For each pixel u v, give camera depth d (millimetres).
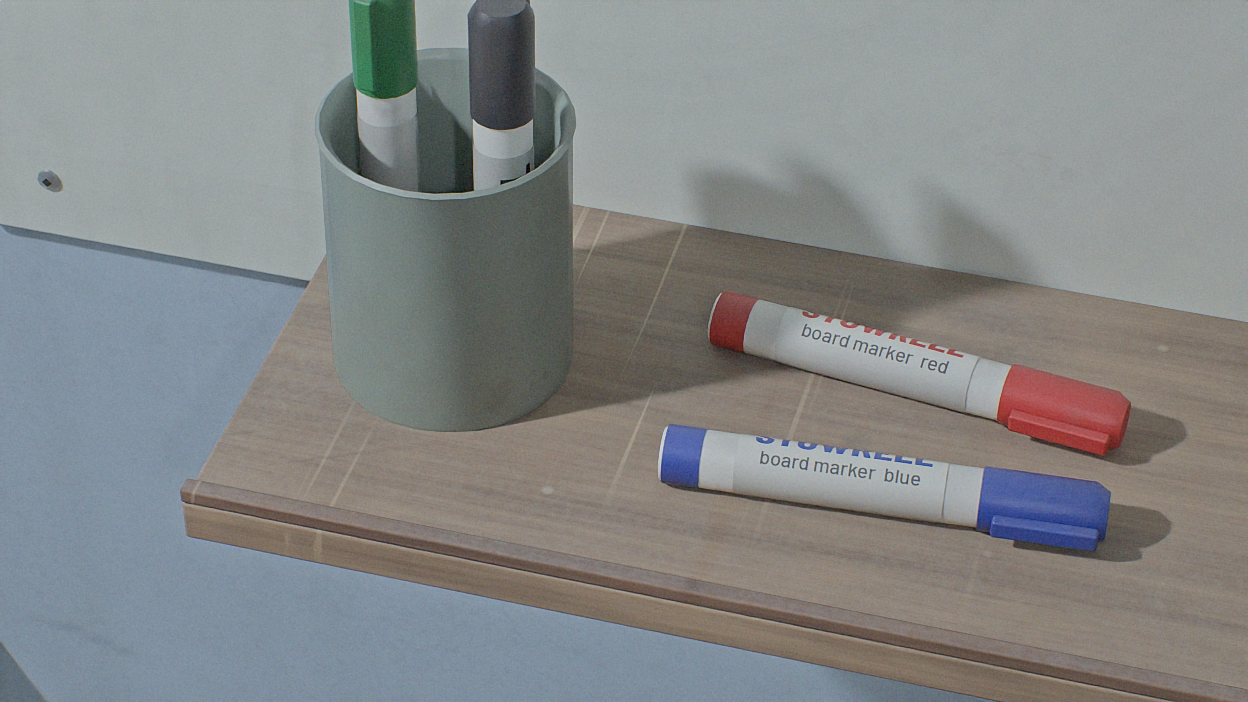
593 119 963
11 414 1140
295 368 917
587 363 921
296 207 1022
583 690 1151
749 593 834
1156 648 827
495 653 1151
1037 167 927
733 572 848
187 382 1102
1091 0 884
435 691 1175
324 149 852
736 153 956
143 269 1071
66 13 995
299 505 860
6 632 1225
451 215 840
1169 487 879
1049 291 952
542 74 883
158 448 1129
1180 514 870
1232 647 827
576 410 903
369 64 845
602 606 848
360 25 837
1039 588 845
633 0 929
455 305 862
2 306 1103
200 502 866
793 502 872
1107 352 928
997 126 922
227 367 1091
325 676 1188
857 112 933
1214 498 876
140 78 1004
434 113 905
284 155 1009
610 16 935
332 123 872
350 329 886
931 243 958
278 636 1180
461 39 957
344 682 1187
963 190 941
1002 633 830
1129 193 924
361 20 836
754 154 954
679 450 866
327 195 864
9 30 1007
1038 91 909
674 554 854
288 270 1042
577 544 857
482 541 850
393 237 849
